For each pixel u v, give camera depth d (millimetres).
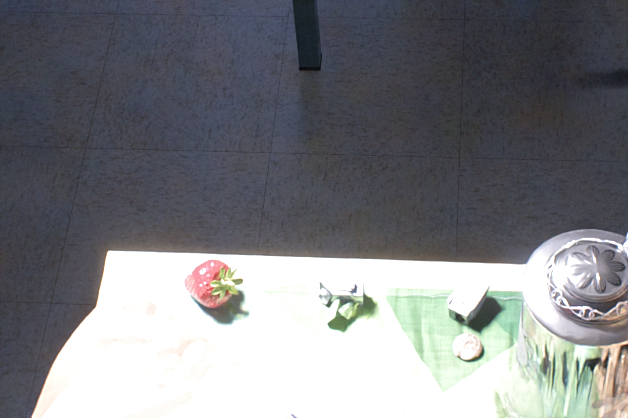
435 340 1158
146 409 1133
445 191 2374
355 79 2526
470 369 1141
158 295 1199
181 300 1195
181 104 2517
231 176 2419
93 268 2328
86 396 1145
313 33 2470
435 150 2425
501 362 1143
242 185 2407
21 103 2541
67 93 2548
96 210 2395
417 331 1164
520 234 2316
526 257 2289
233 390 1138
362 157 2425
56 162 2459
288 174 2414
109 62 2584
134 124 2497
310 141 2452
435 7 2614
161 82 2549
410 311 1175
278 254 2322
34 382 2212
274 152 2443
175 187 2413
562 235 1010
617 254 976
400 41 2571
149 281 1207
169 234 2358
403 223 2342
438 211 2352
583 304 960
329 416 1120
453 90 2498
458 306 1156
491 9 2603
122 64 2580
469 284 1165
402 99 2493
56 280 2319
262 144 2455
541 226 2322
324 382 1139
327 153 2435
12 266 2340
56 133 2496
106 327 1183
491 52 2543
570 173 2380
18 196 2422
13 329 2270
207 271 1165
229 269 1172
